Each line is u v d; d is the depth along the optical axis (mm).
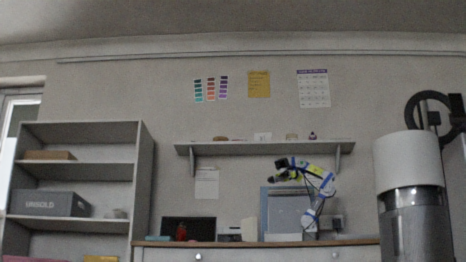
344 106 3093
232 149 2892
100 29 3206
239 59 3277
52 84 3274
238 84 3196
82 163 2623
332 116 3067
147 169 2828
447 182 2679
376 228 2751
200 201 2876
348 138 2801
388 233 1426
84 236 2791
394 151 1492
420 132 1491
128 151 3011
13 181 2617
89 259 2480
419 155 1457
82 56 3349
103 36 3287
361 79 3170
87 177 2871
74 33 3240
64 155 2683
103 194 2899
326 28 3202
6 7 2915
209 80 3217
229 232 2545
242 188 2898
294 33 3249
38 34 3231
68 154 2696
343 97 3120
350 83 3161
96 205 2871
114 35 3279
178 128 3083
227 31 3251
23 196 2562
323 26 3181
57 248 2764
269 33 3254
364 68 3205
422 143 1475
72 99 3214
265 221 2689
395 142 1500
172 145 3036
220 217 2829
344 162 2934
